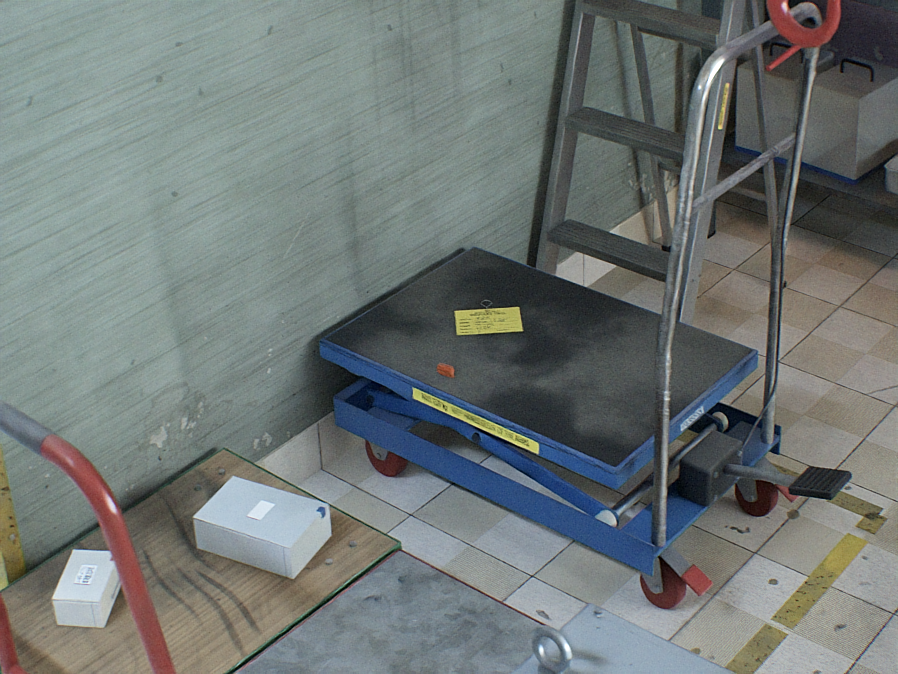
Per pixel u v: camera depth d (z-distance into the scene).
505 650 2.432
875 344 3.533
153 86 2.615
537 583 2.875
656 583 2.765
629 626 1.998
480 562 2.937
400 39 3.072
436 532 3.023
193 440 2.915
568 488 2.837
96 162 2.562
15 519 2.616
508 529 3.020
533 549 2.963
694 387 2.864
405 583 2.586
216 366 2.913
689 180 2.382
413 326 3.104
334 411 3.156
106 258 2.634
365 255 3.163
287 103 2.877
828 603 2.773
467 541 2.994
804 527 2.970
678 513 2.789
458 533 3.017
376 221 3.162
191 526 2.744
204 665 2.429
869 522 2.968
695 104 2.320
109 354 2.696
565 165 3.538
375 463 3.192
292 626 2.511
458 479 2.970
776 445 2.995
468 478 2.949
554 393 2.871
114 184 2.605
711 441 2.837
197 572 2.632
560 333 3.054
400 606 2.536
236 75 2.758
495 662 2.409
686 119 4.007
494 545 2.979
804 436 3.233
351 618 2.515
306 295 3.057
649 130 3.407
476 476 2.932
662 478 2.647
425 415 3.080
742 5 3.222
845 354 3.503
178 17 2.616
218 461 2.914
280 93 2.856
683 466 2.795
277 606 2.548
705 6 3.761
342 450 3.258
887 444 3.189
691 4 3.885
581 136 3.651
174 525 2.748
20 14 2.359
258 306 2.959
